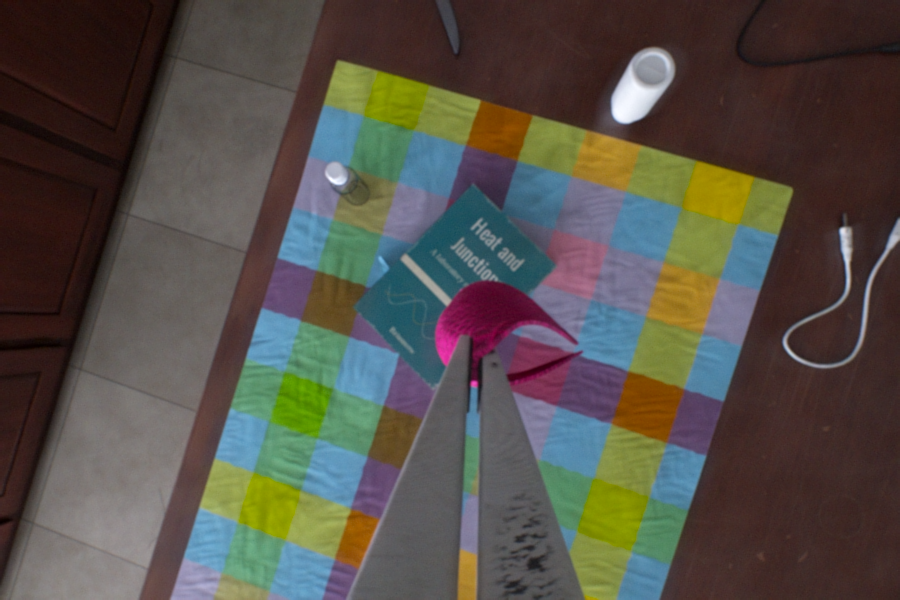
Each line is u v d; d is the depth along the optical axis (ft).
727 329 1.680
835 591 1.636
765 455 1.664
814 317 1.649
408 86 1.798
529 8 1.763
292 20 4.901
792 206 1.669
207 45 4.982
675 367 1.694
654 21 1.721
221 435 1.847
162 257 4.991
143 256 5.011
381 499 1.783
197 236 4.959
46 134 3.976
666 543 1.687
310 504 1.808
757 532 1.662
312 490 1.808
